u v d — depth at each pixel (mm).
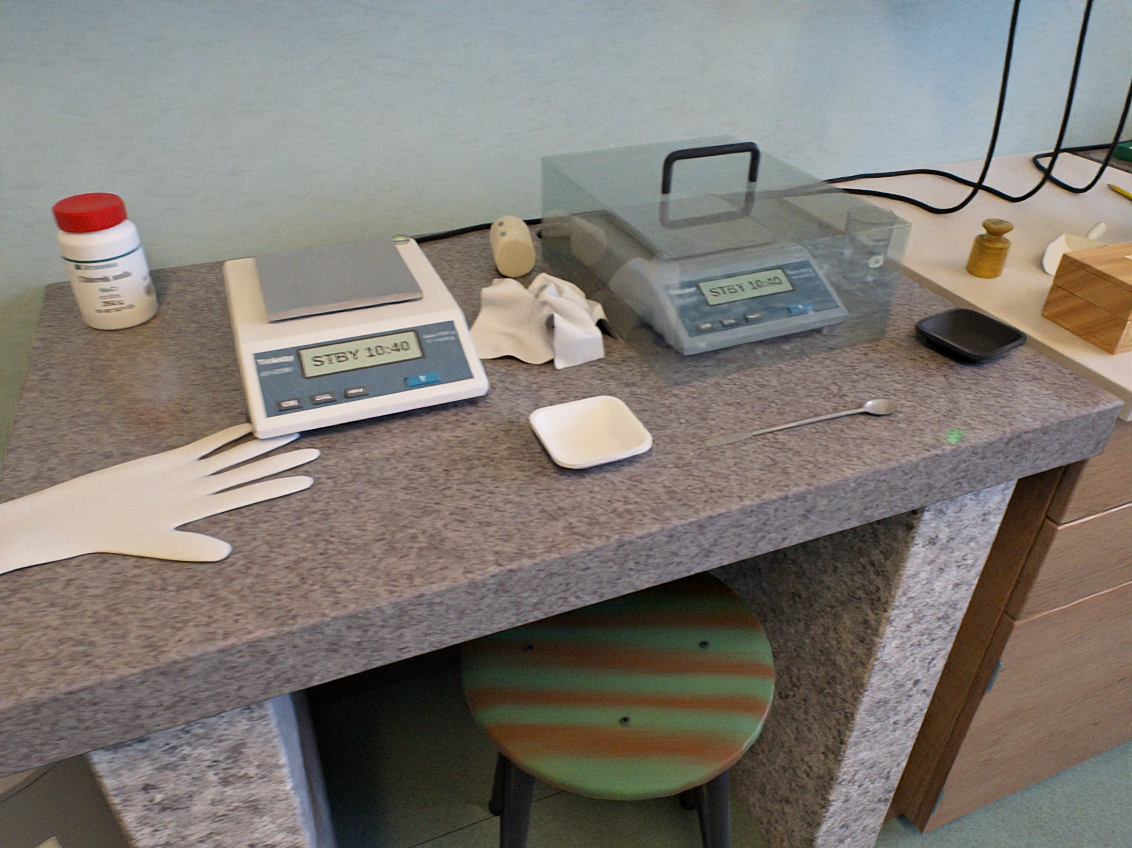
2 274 898
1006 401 736
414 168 1006
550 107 1030
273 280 756
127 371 761
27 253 897
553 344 767
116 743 510
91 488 615
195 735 584
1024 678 1027
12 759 486
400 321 723
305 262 790
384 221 1026
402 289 744
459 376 703
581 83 1028
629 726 783
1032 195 1130
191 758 594
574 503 614
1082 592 962
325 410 664
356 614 528
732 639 872
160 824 617
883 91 1202
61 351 790
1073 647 1034
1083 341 830
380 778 1305
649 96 1071
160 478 627
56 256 909
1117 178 1259
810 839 1101
